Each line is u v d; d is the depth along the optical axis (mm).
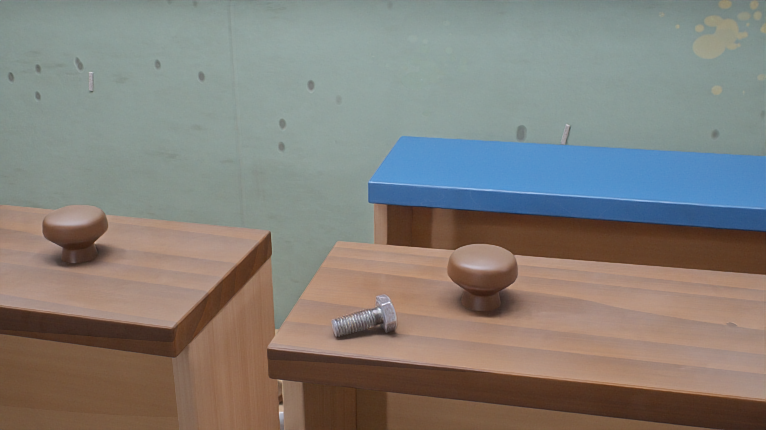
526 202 620
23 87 1055
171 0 970
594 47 883
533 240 771
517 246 777
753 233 726
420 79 937
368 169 990
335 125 979
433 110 946
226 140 1018
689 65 868
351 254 506
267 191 1030
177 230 543
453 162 687
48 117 1062
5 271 482
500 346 400
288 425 434
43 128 1069
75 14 1003
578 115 912
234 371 505
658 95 886
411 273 480
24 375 637
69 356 619
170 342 421
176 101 1014
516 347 399
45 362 627
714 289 460
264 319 549
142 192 1070
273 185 1025
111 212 1092
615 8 865
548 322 423
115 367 612
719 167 674
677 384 368
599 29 876
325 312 433
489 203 626
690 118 887
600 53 884
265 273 543
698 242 739
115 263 493
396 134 966
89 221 484
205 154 1031
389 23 923
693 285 464
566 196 612
